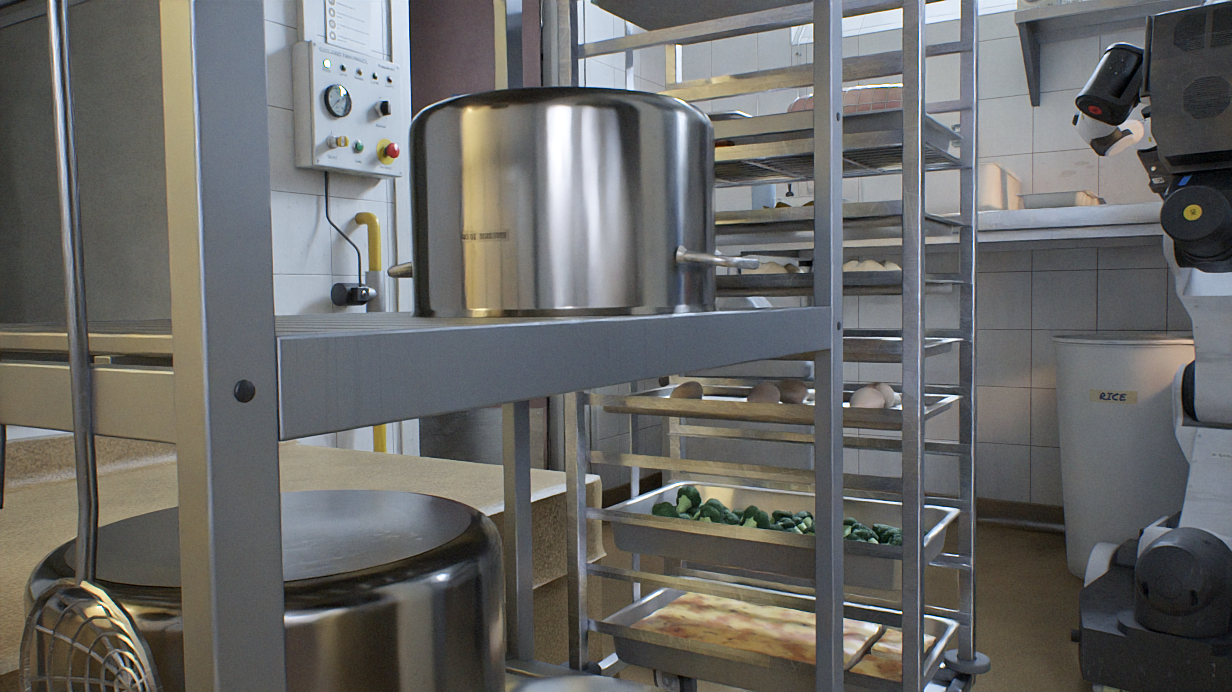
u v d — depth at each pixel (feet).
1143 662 5.742
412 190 2.919
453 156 2.708
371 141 7.888
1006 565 9.236
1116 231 7.906
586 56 5.007
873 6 4.203
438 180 2.755
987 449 10.840
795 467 7.406
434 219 2.780
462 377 1.856
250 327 1.432
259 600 1.453
